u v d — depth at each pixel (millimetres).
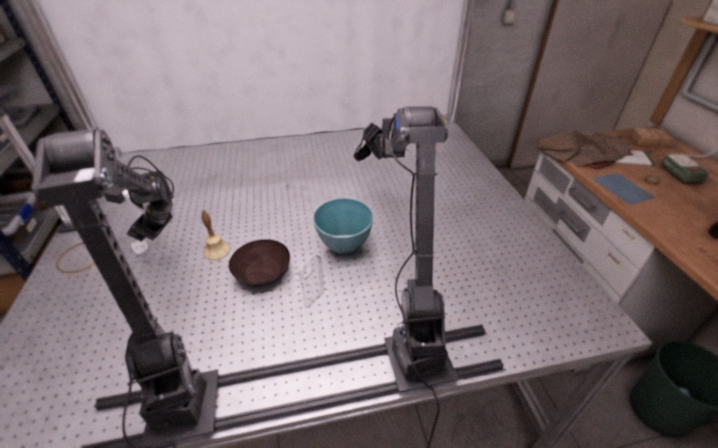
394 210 1370
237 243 1240
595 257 1543
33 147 2317
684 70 1699
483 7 2362
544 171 1780
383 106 1815
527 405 1487
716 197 1415
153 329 698
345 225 1260
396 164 1607
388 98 1795
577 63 2688
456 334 956
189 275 1135
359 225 1242
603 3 2456
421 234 775
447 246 1227
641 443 1574
